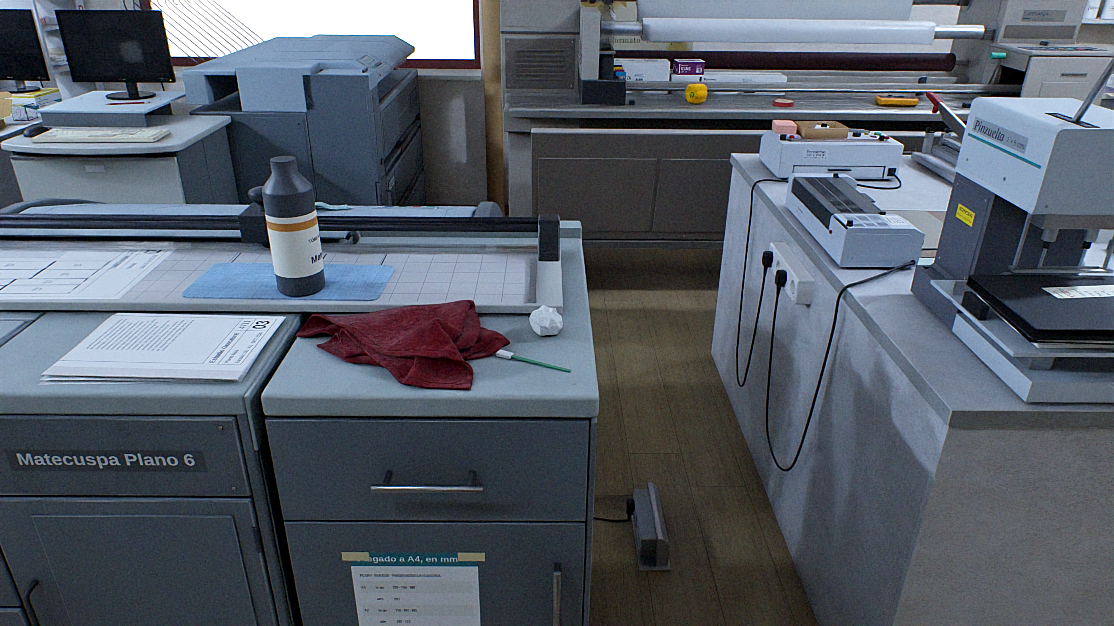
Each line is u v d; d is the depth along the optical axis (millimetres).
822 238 2071
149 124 3251
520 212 3708
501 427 1142
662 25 3557
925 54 3797
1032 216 1483
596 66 3338
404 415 1133
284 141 3503
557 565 1253
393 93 3919
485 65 4546
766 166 2812
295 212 1290
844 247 1928
